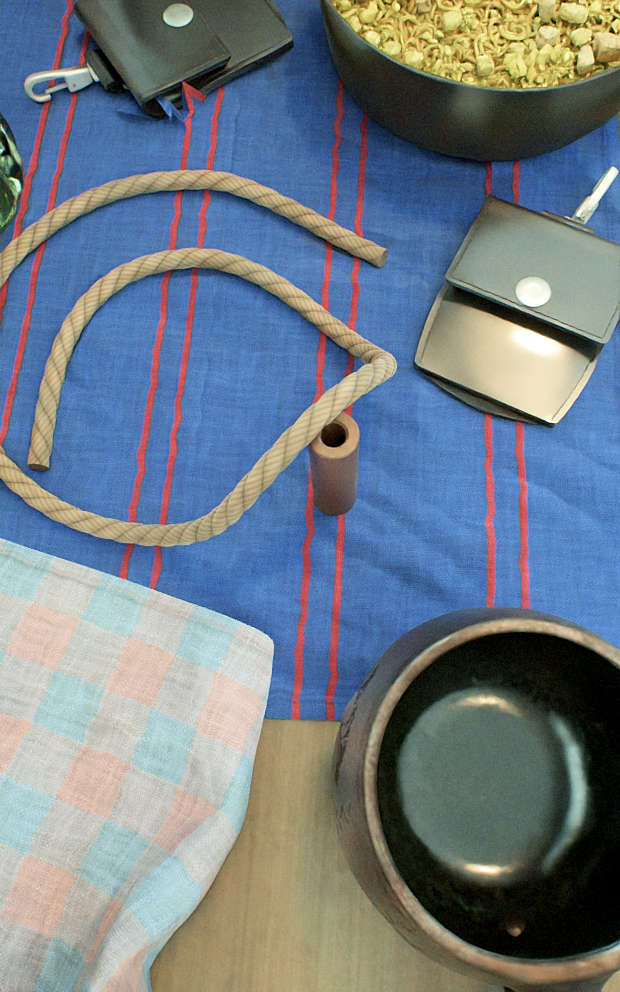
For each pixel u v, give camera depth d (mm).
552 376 334
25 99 398
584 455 331
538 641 273
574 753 283
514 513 323
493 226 349
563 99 328
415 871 269
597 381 342
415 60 348
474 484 328
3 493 329
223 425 337
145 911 246
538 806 281
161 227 371
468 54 353
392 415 338
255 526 323
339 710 299
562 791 281
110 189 369
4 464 325
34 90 399
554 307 335
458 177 378
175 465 330
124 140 388
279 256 365
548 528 321
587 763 280
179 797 283
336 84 398
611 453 331
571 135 359
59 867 283
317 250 366
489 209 352
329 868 282
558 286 338
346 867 282
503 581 314
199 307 354
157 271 356
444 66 349
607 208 370
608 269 341
